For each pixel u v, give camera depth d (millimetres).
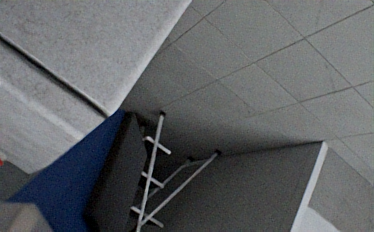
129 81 664
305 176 1827
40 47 596
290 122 1886
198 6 1491
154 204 3185
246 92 1851
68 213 51
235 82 1823
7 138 1013
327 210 1802
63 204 50
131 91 2509
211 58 1750
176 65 1953
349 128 1685
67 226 51
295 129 1919
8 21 578
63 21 622
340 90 1503
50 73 615
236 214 2104
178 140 2859
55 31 612
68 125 596
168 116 2564
